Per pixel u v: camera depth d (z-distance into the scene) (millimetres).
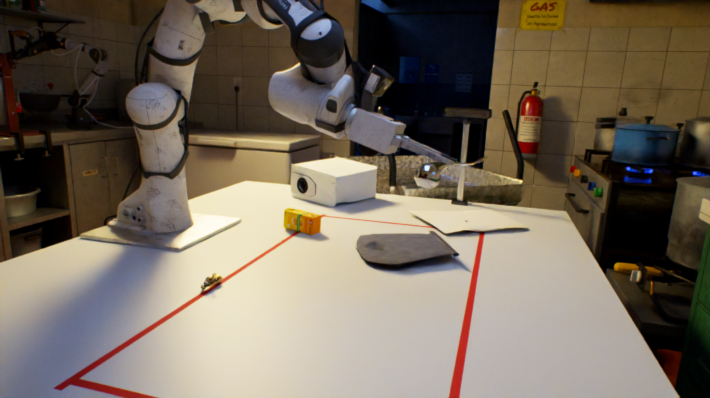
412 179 2540
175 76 1242
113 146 2743
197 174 2900
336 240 1293
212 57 3408
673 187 1894
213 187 2889
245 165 2800
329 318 850
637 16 2672
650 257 2001
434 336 802
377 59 6521
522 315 892
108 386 639
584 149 2880
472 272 1098
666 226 1961
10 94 2220
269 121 3393
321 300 921
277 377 672
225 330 795
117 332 777
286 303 903
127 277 996
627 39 2705
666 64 2680
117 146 2771
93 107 3244
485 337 805
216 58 3403
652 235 1982
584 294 1001
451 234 1391
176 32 1171
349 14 3090
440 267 1122
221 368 688
